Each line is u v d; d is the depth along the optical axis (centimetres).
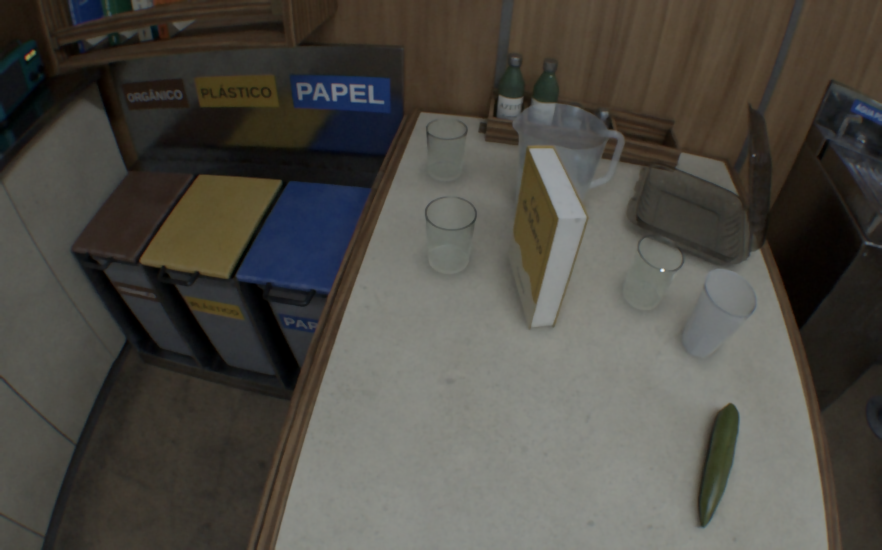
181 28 82.1
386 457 54.6
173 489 113.2
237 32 78.1
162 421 126.8
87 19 77.2
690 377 64.1
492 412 59.6
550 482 53.7
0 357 76.2
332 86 103.4
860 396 145.3
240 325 117.8
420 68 99.9
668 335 68.9
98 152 108.1
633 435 58.0
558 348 66.5
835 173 82.9
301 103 107.3
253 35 76.4
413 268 74.5
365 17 91.6
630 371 64.5
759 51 83.2
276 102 107.4
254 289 106.0
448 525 49.6
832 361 100.3
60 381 100.2
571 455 56.1
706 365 65.5
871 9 66.4
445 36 93.7
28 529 77.7
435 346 65.5
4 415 76.0
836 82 81.6
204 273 95.8
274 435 129.5
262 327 112.6
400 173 89.8
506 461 55.3
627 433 58.2
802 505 50.1
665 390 62.6
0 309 76.3
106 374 122.6
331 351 64.0
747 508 50.7
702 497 50.3
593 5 84.2
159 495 111.1
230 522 110.2
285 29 72.9
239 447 125.5
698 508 51.1
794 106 90.4
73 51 80.6
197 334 127.8
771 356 66.9
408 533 48.7
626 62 92.3
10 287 79.8
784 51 81.3
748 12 77.5
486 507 51.3
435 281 73.0
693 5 79.7
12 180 76.1
